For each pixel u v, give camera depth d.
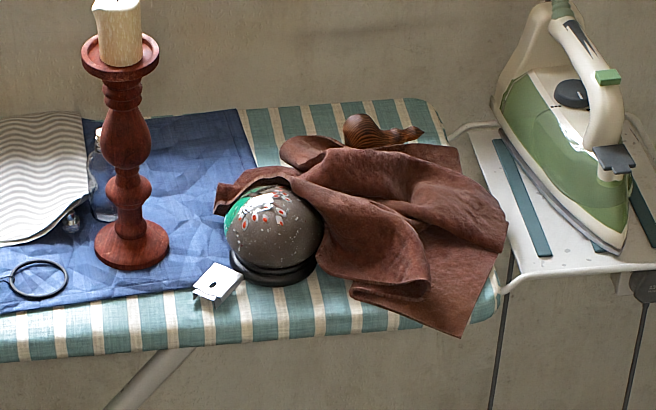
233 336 1.553
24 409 2.156
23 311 1.557
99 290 1.574
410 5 1.797
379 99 1.879
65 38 1.776
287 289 1.577
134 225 1.590
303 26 1.800
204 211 1.666
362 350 2.152
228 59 1.818
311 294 1.571
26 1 1.740
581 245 1.651
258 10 1.780
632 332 2.187
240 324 1.547
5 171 1.710
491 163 1.757
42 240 1.633
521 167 1.738
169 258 1.610
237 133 1.768
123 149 1.511
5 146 1.743
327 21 1.799
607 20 1.840
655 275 2.035
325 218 1.559
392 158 1.640
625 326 2.177
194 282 1.581
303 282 1.585
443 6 1.803
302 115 1.798
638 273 2.049
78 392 2.146
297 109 1.807
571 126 1.664
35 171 1.712
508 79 1.760
